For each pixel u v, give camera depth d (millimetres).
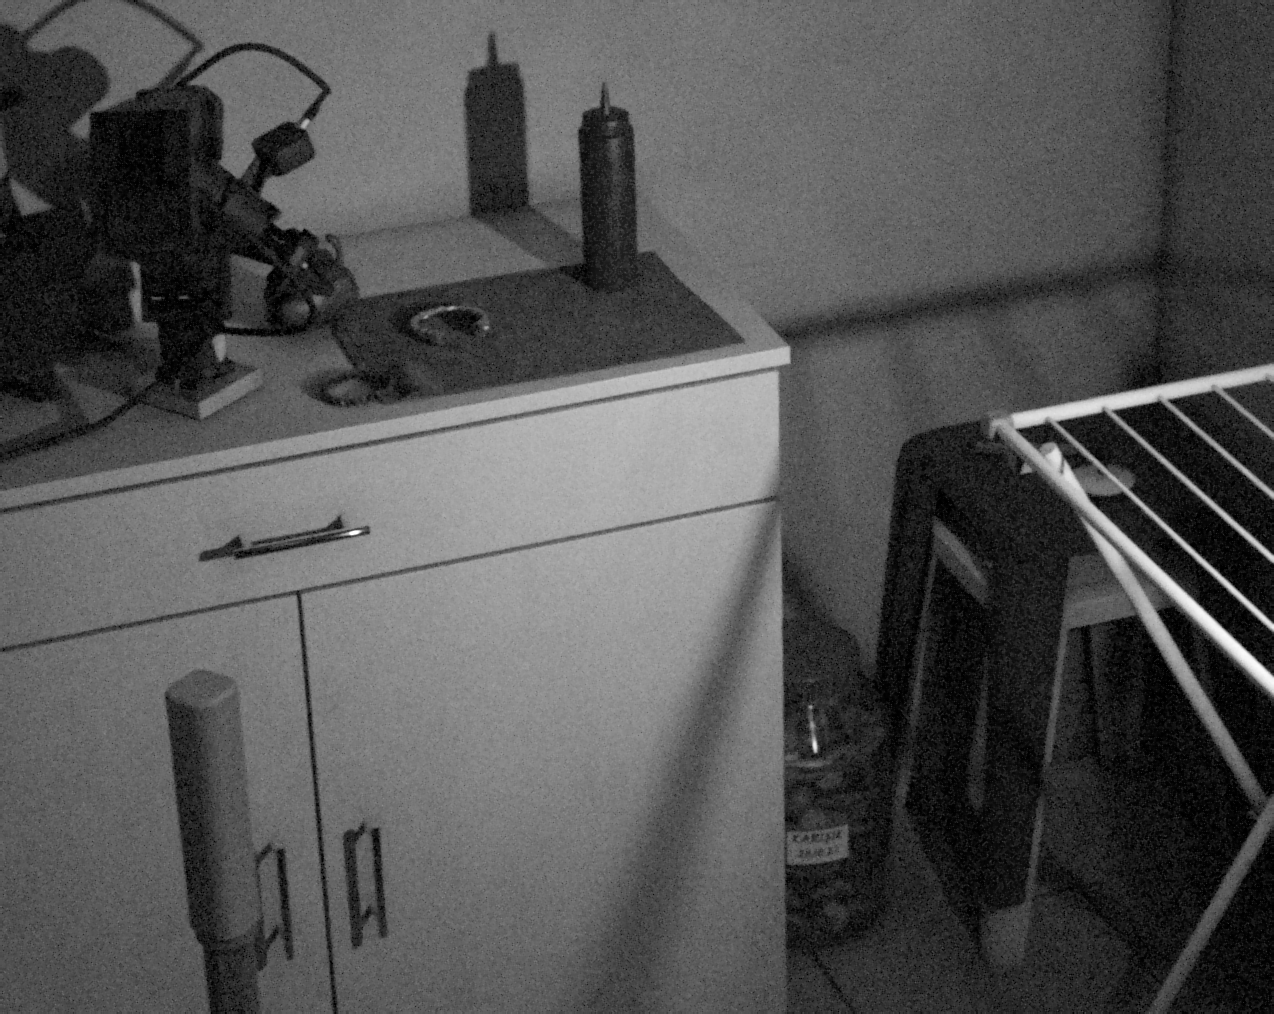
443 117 3494
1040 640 3619
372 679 3237
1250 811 3207
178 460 3075
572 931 3448
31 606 3083
